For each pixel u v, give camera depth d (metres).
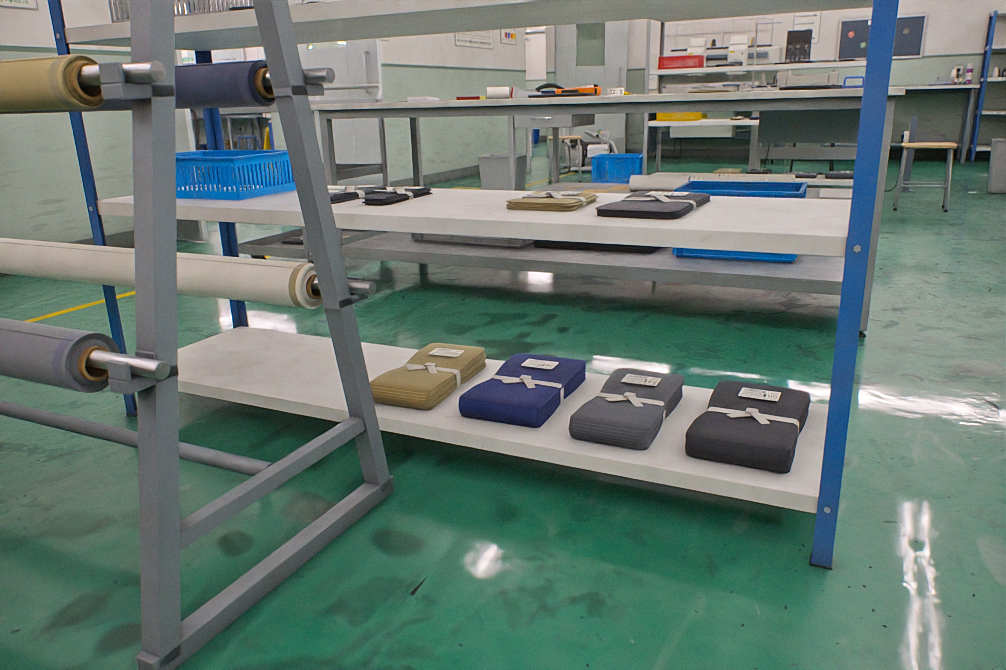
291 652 1.232
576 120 5.076
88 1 4.441
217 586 1.407
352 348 1.532
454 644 1.239
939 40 8.899
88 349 1.117
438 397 1.856
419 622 1.294
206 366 2.176
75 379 1.115
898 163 8.817
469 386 1.965
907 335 2.711
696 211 1.544
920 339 2.664
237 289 1.604
